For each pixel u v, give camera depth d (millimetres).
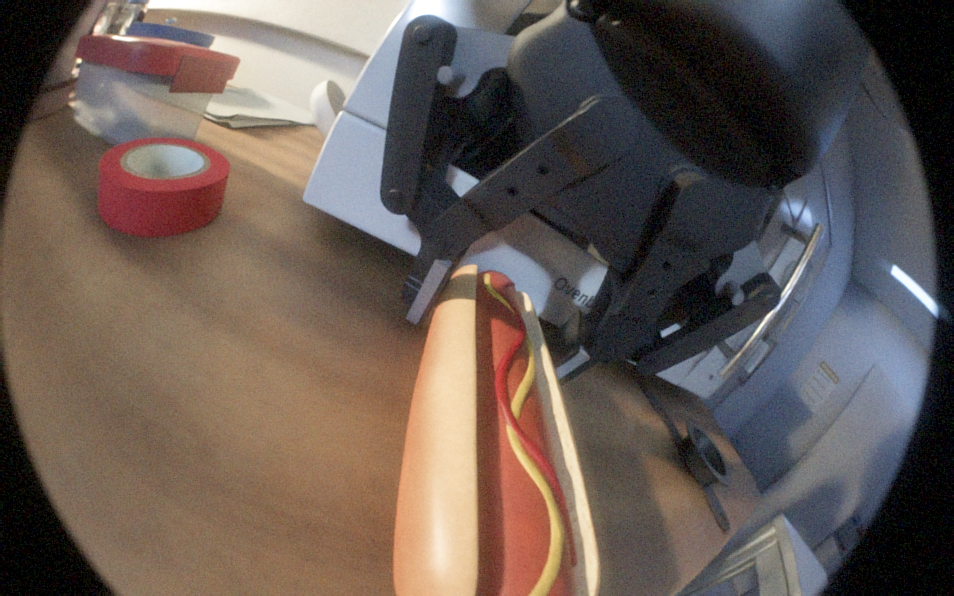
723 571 125
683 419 208
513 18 88
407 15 84
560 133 52
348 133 109
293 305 89
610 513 80
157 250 61
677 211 51
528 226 138
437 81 60
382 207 127
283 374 67
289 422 57
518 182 63
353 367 85
